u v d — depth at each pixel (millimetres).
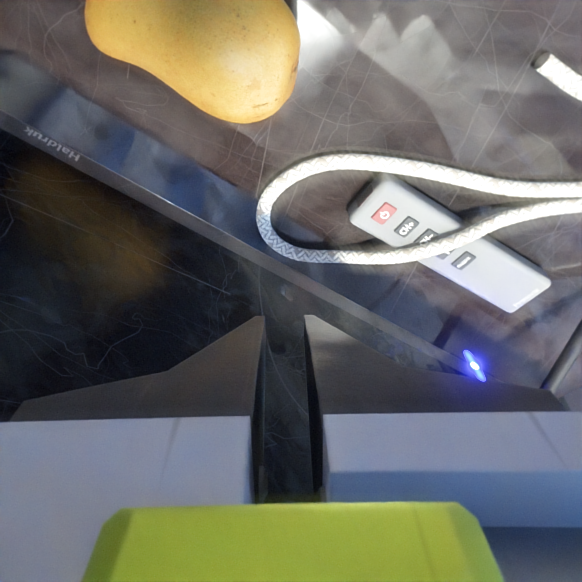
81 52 306
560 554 66
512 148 348
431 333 473
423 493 67
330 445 70
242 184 366
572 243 402
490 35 300
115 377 204
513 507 68
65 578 54
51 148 265
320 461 82
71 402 83
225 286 279
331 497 68
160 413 80
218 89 259
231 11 240
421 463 67
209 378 92
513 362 501
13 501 63
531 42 303
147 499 63
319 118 333
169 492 63
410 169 346
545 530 69
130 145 346
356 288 435
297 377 268
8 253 210
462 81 317
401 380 89
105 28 253
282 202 376
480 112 331
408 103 326
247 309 278
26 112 331
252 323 129
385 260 381
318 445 86
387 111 330
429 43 303
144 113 331
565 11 293
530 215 369
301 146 346
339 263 416
